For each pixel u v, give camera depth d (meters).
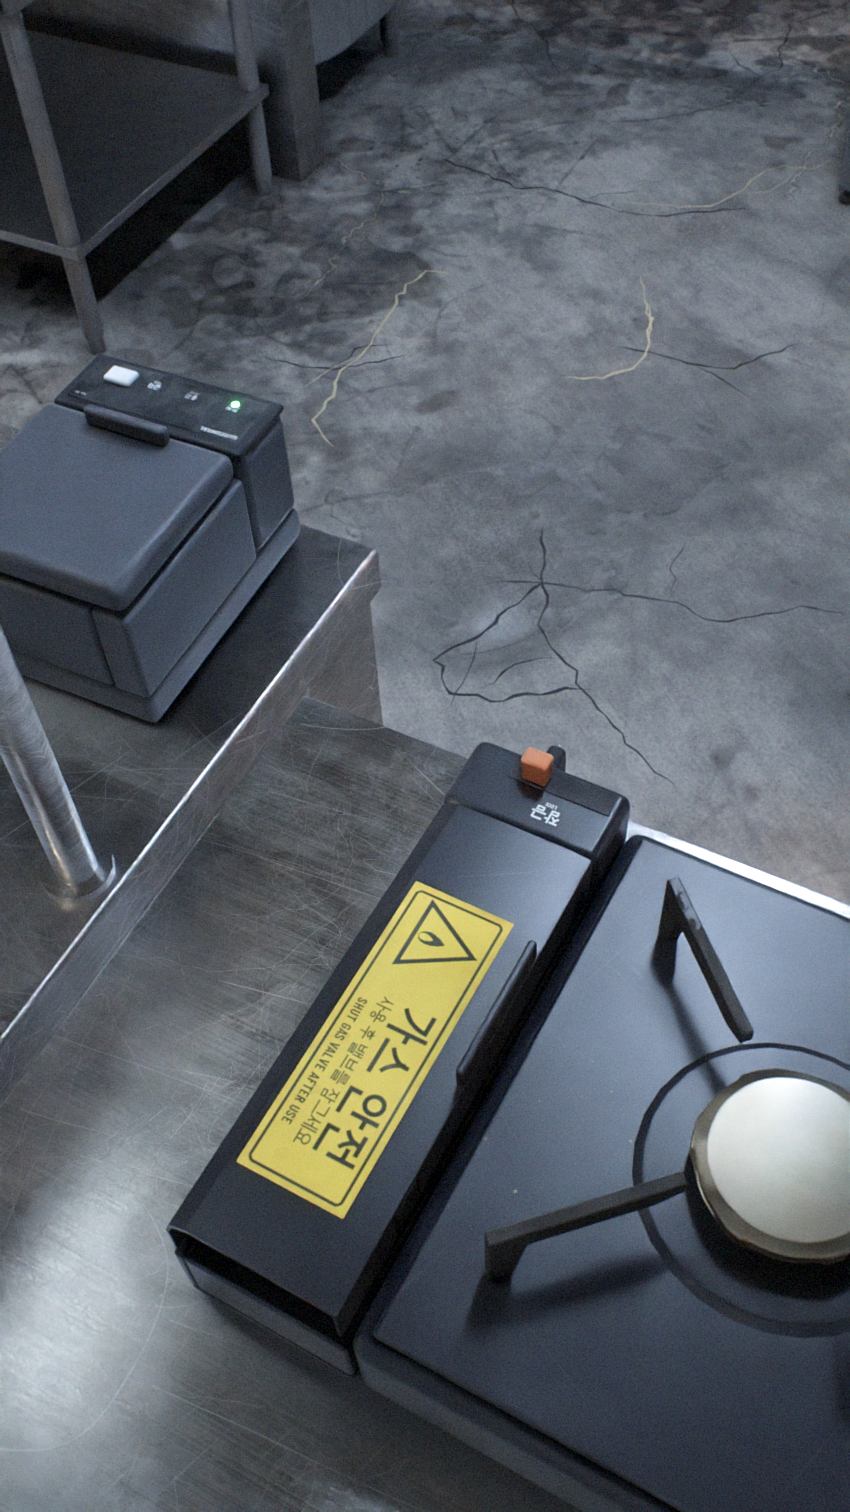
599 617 2.100
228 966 0.730
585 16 3.287
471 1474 0.578
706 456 2.314
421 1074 0.585
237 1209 0.553
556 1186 0.578
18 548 0.825
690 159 2.881
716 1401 0.525
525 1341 0.541
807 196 2.778
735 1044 0.614
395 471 2.324
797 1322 0.538
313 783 0.802
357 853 0.771
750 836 1.846
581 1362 0.536
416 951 0.621
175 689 0.898
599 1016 0.625
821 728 1.952
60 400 0.920
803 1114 0.566
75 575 0.811
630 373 2.457
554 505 2.256
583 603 2.120
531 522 2.234
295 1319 0.563
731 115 2.982
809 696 1.989
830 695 1.988
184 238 2.781
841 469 2.280
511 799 0.678
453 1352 0.540
